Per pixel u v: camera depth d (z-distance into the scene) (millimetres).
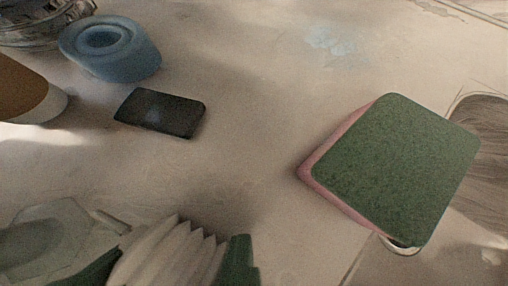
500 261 261
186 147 108
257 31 155
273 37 153
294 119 120
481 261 260
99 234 88
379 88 135
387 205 71
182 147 108
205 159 106
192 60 138
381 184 74
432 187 75
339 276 86
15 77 84
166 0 167
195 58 139
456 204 279
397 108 91
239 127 116
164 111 104
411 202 72
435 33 163
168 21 155
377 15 174
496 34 171
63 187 96
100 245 86
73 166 101
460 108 162
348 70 142
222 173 103
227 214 94
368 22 168
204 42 146
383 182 74
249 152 109
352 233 94
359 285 241
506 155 172
